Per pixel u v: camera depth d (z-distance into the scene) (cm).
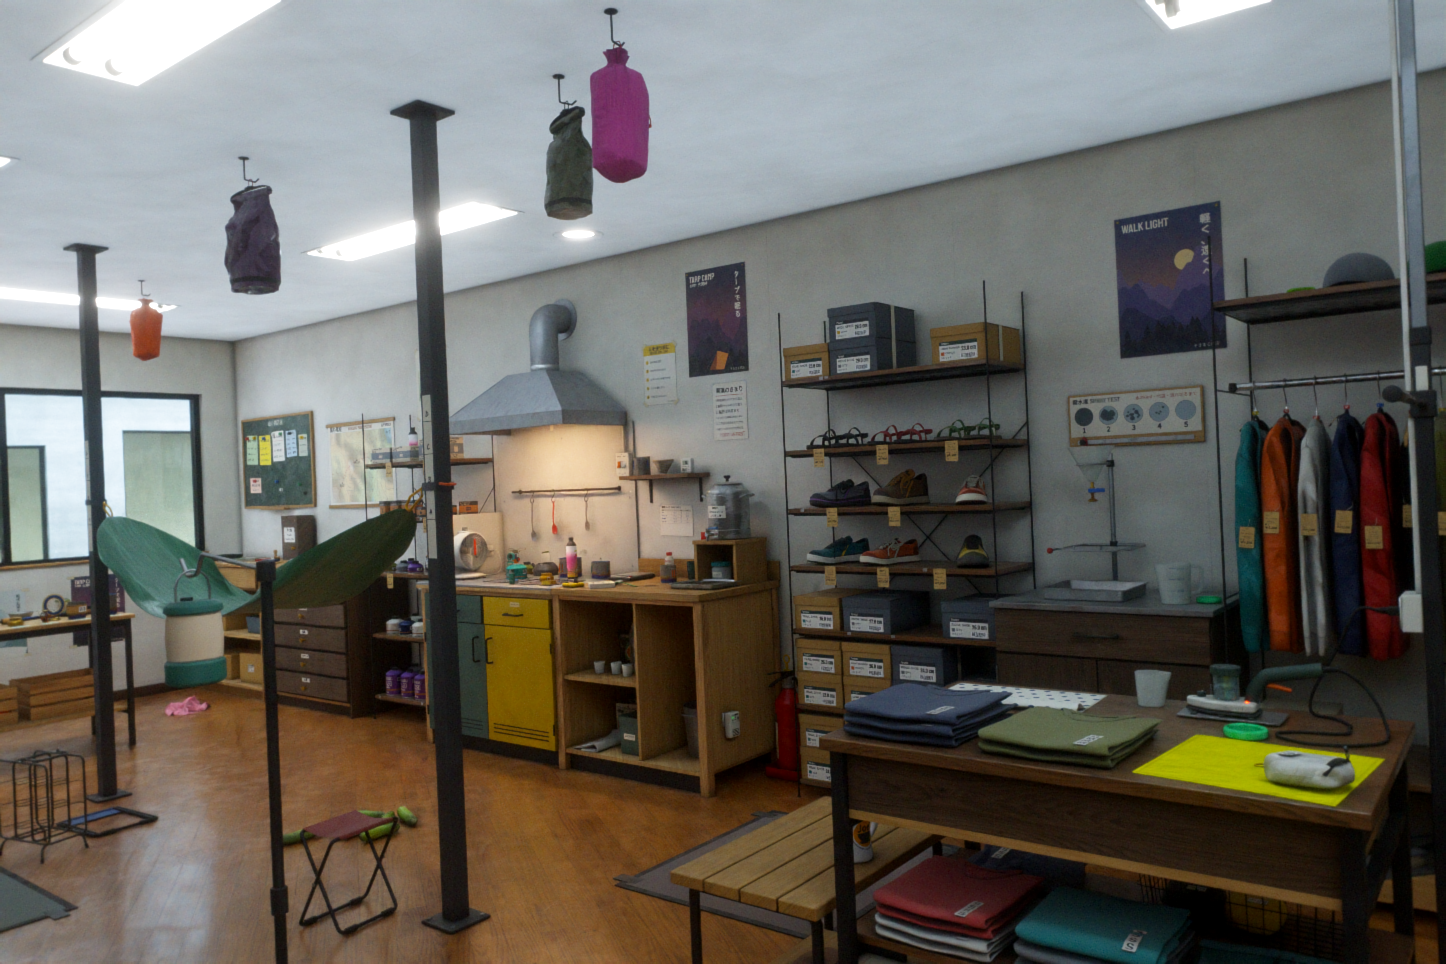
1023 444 403.9
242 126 333.3
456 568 574.6
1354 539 298.5
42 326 685.6
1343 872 157.0
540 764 504.3
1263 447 314.9
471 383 617.3
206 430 767.7
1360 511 298.5
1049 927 190.3
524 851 384.8
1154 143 379.2
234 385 785.3
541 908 332.1
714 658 446.9
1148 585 384.1
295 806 452.8
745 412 494.4
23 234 453.4
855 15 271.4
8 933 330.2
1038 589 397.2
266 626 120.6
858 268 455.5
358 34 270.2
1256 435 336.3
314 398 720.3
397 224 461.7
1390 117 334.9
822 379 425.1
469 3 255.6
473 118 334.9
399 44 277.3
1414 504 198.4
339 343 700.2
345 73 294.8
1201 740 196.8
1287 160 353.1
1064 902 202.8
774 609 481.5
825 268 465.8
